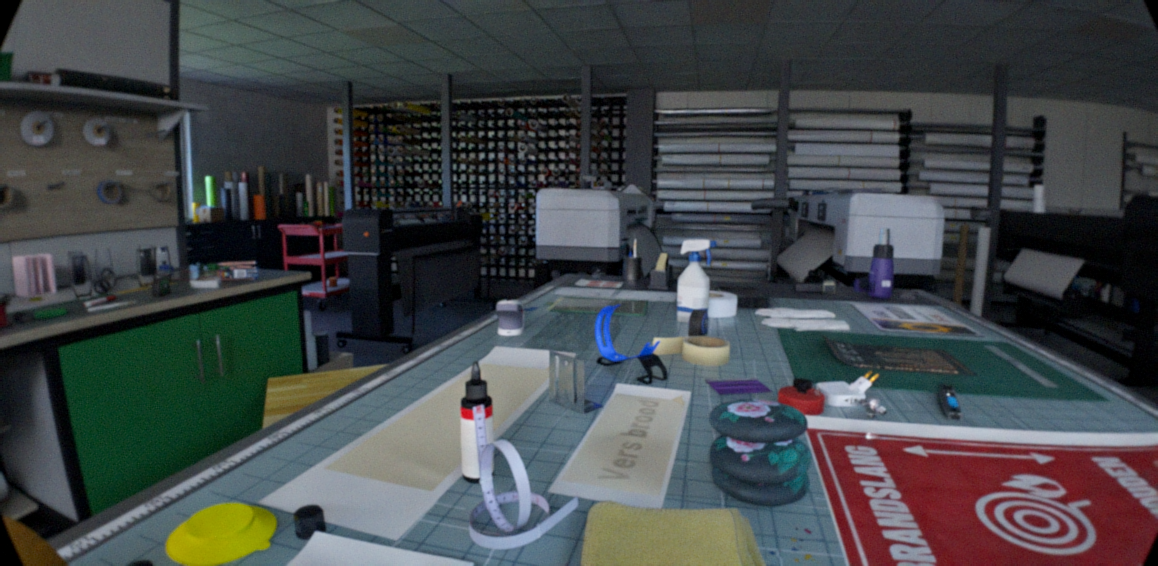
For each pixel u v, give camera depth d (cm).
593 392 95.1
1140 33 319.6
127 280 222.0
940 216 307.8
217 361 206.6
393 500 59.7
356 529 53.8
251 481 61.8
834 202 361.4
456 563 48.3
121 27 223.6
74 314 153.5
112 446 161.9
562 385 87.4
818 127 658.3
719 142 716.3
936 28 402.3
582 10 407.2
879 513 57.1
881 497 60.4
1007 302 653.5
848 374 105.1
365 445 73.0
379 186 792.1
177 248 267.5
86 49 207.7
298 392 217.0
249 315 222.6
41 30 182.7
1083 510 53.6
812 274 378.2
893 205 311.6
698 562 48.2
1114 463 63.3
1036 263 440.1
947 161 626.2
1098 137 599.4
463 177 809.1
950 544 50.6
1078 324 545.1
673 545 50.8
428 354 116.7
